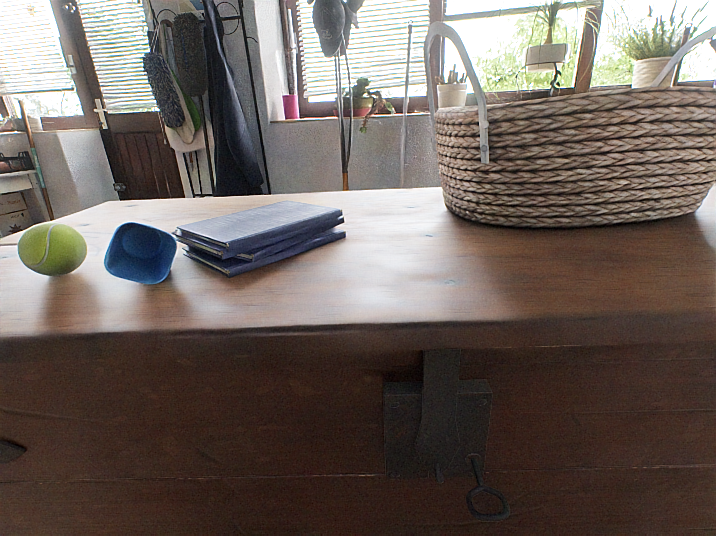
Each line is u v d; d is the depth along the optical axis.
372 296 0.367
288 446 0.431
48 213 2.865
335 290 0.383
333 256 0.478
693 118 0.472
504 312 0.327
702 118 0.475
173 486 0.457
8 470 0.450
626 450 0.429
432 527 0.483
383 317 0.328
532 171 0.500
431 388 0.358
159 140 2.935
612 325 0.312
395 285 0.388
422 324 0.318
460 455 0.403
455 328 0.316
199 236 0.468
